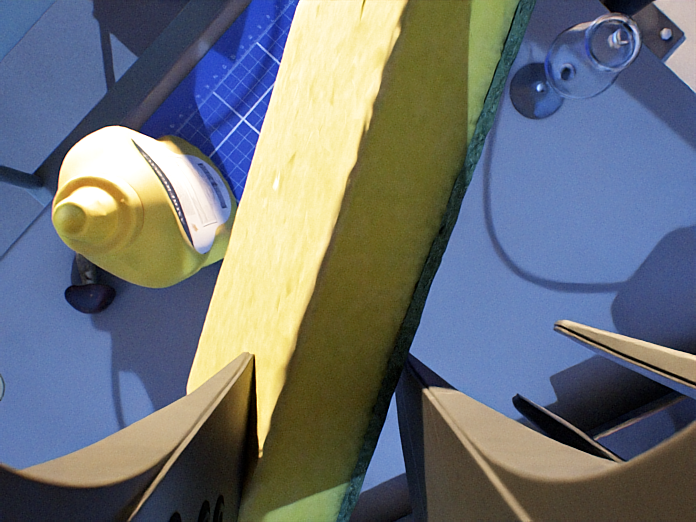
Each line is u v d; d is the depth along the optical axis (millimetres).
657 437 428
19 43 1152
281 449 126
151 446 79
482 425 89
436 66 114
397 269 124
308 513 134
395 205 120
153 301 454
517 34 119
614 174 463
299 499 132
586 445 131
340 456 133
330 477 133
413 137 117
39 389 455
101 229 269
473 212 461
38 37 1153
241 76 444
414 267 126
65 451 458
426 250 125
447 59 115
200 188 378
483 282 464
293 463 129
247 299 162
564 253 465
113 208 276
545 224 463
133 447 79
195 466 87
